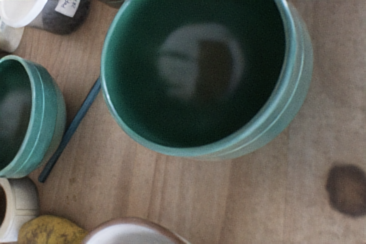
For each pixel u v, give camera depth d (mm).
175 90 239
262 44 204
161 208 237
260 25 202
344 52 184
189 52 243
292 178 185
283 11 150
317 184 176
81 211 292
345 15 189
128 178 266
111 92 223
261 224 189
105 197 277
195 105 227
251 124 146
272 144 197
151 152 257
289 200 183
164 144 191
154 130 212
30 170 291
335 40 189
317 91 188
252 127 146
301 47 148
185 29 242
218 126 206
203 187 220
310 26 201
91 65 340
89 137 312
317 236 169
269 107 143
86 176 300
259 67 205
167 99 236
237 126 196
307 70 152
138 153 266
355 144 169
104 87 222
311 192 176
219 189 212
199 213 217
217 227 206
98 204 280
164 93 239
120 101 223
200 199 219
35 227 287
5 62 347
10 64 352
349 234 160
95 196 285
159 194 242
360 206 160
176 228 225
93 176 294
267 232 186
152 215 241
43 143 282
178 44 246
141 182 256
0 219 352
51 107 289
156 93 239
